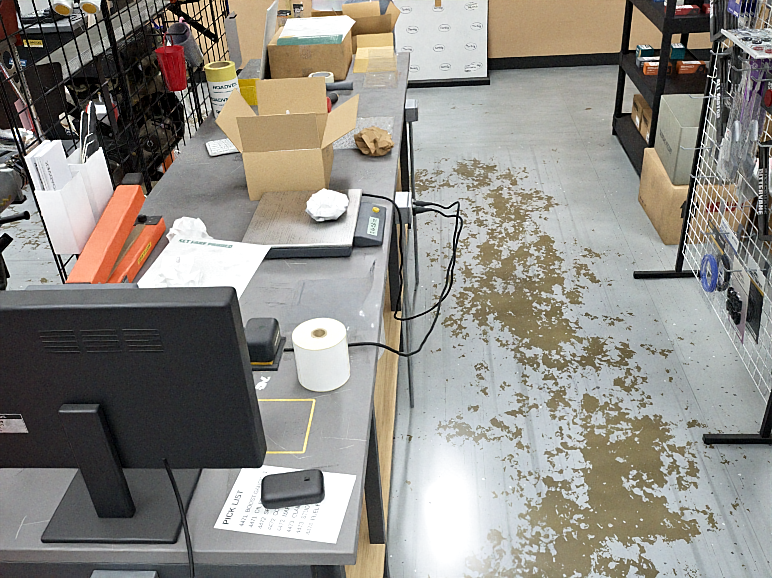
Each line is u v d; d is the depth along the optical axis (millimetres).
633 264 3498
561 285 3384
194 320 1011
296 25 3261
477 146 4833
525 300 3299
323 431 1368
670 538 2198
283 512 1212
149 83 2857
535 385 2813
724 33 2349
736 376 2787
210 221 2124
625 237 3717
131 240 1937
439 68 5904
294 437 1359
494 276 3483
